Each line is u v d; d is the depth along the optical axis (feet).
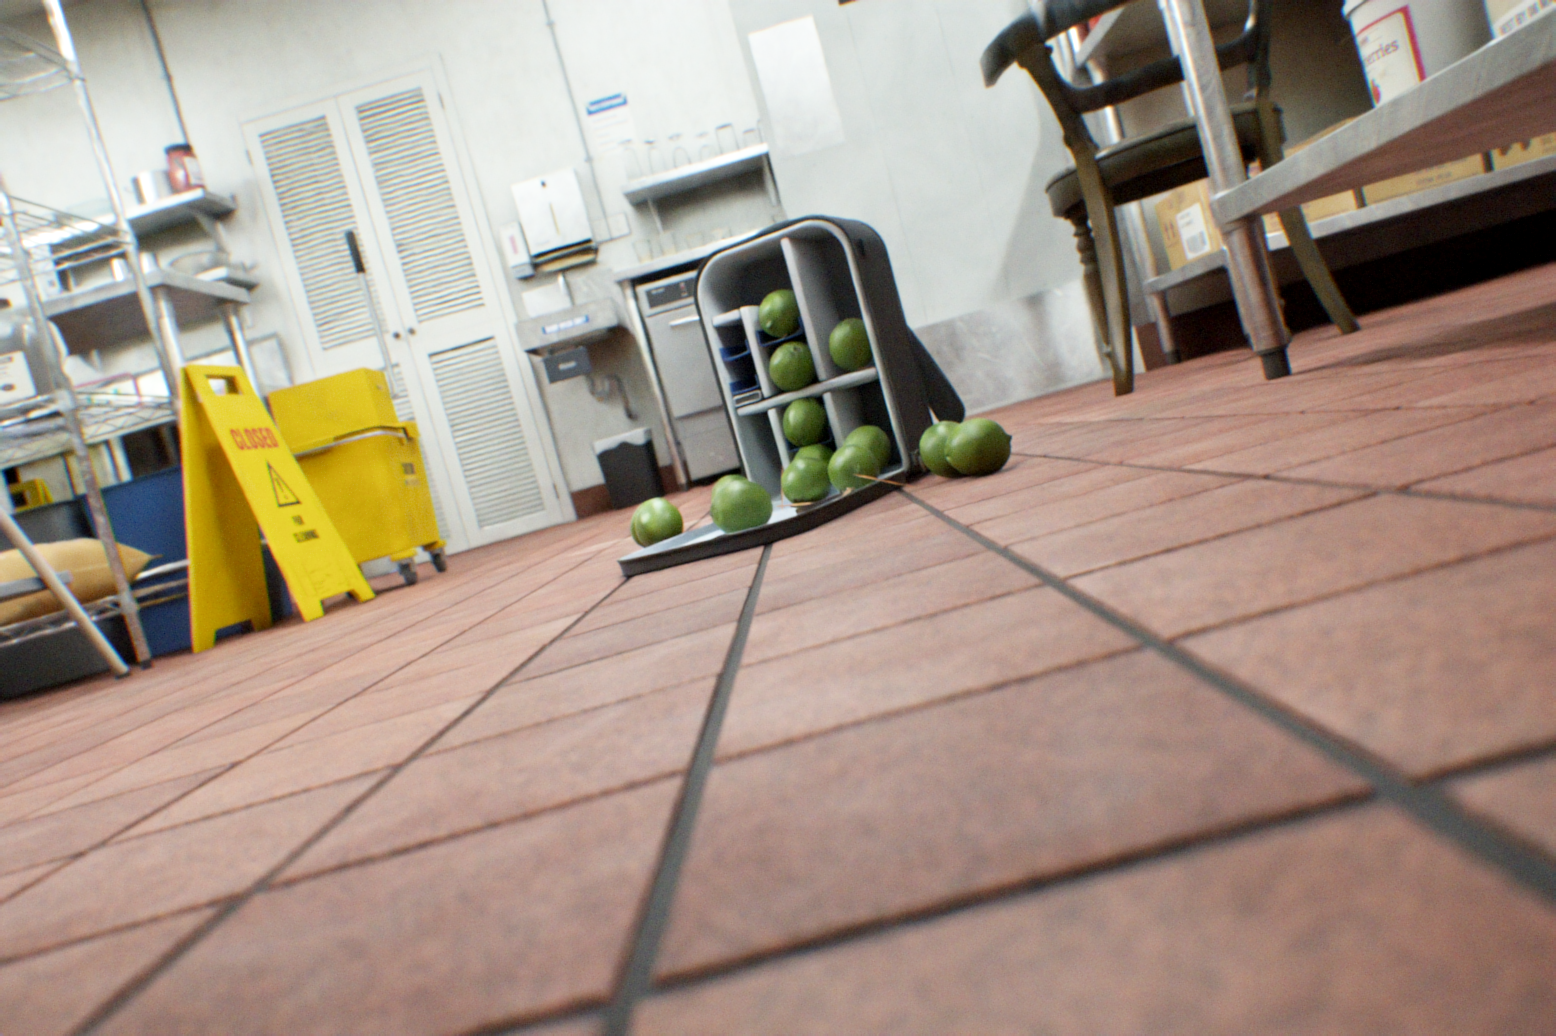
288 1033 0.869
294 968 1.010
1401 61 4.171
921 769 1.062
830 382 5.046
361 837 1.416
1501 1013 0.512
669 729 1.518
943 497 3.771
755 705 1.511
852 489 4.552
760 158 16.442
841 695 1.433
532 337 15.999
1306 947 0.603
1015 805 0.911
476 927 0.982
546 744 1.647
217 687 4.492
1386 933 0.595
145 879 1.522
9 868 1.884
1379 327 6.915
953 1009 0.639
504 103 17.051
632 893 0.955
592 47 16.986
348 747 2.126
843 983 0.704
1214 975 0.601
